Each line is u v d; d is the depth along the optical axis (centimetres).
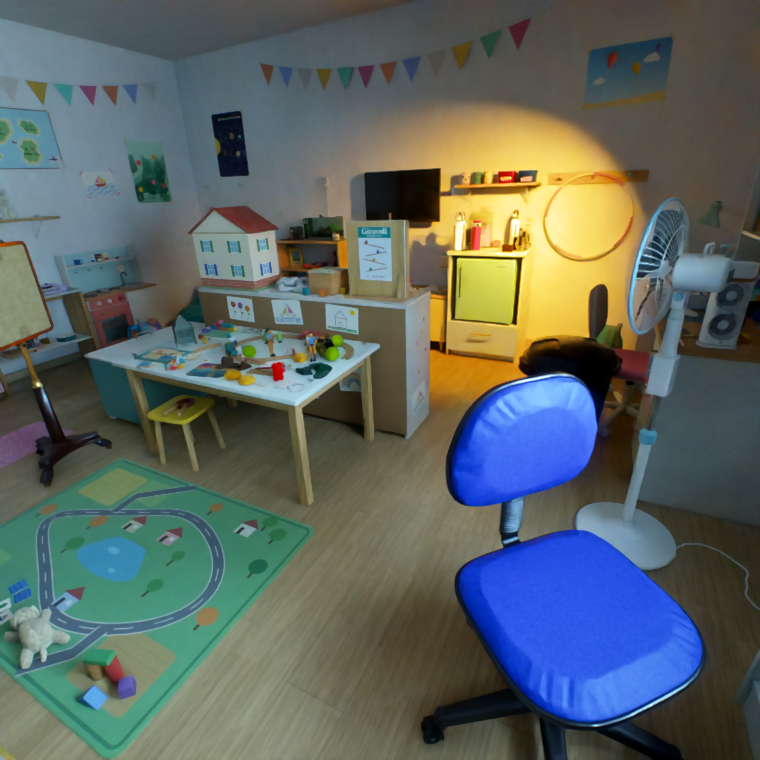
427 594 154.6
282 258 443.1
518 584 99.6
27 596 158.0
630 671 80.9
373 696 123.5
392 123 367.9
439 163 363.3
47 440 239.8
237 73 414.5
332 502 202.9
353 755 110.2
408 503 200.3
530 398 94.4
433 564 167.0
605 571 101.8
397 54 345.5
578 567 103.3
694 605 145.5
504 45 311.3
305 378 192.7
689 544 169.9
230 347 219.9
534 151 328.7
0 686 128.4
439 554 171.5
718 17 256.5
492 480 98.5
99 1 298.8
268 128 422.2
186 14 330.0
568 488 205.5
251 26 361.1
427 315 248.6
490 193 354.3
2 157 329.1
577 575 101.1
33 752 112.1
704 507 183.6
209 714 120.3
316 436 258.7
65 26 337.2
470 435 93.9
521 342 364.9
